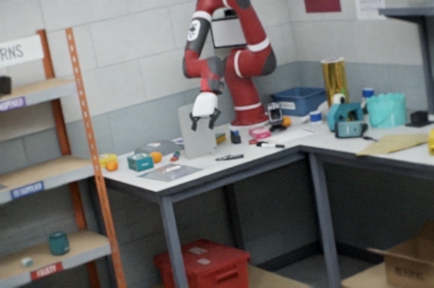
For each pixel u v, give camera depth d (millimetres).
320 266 5070
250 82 4656
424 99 4296
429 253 4210
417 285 4018
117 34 4466
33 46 3863
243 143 4325
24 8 4196
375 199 4809
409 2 3924
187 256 4392
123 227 4592
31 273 3962
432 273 3922
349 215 5038
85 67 4393
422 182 4463
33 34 4233
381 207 4784
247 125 4643
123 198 4576
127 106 4536
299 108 4668
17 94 3934
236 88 4638
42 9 4244
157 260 4421
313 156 4110
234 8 4272
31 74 4249
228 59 4549
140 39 4536
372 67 4548
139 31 4529
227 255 4308
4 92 3931
